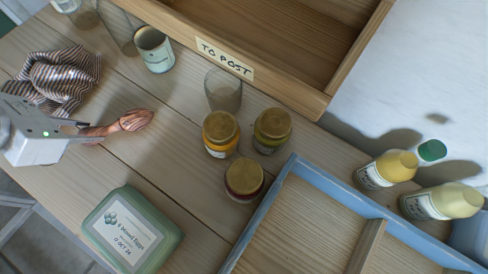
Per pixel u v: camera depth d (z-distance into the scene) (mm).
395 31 301
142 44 576
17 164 348
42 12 671
